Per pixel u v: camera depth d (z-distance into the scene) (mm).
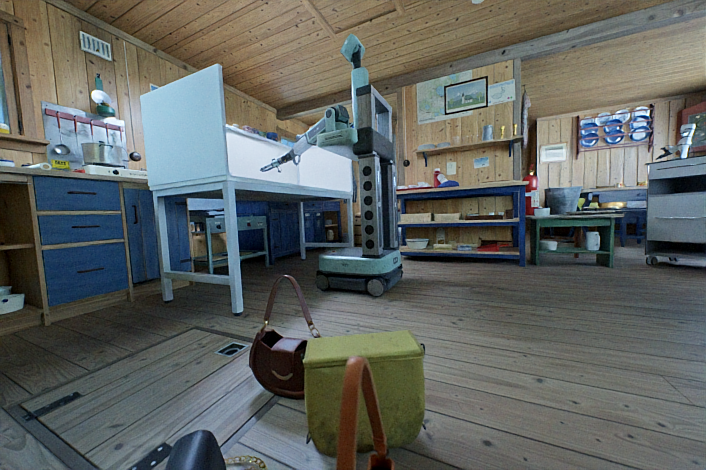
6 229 1594
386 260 1697
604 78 3400
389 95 3619
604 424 643
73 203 1544
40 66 1779
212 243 2944
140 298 1888
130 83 2250
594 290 1630
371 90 1606
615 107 4359
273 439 641
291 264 2960
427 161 3052
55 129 1836
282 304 1625
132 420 723
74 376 947
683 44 2727
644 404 700
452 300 1563
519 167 2665
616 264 2283
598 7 2159
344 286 1774
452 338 1103
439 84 2928
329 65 2827
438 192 2624
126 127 2220
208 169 1435
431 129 3004
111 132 2123
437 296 1647
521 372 858
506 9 2136
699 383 771
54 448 643
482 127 2781
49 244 1455
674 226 2044
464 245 2695
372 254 1682
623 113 4278
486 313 1349
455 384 813
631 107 4291
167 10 1996
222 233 3070
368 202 1666
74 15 1925
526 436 619
